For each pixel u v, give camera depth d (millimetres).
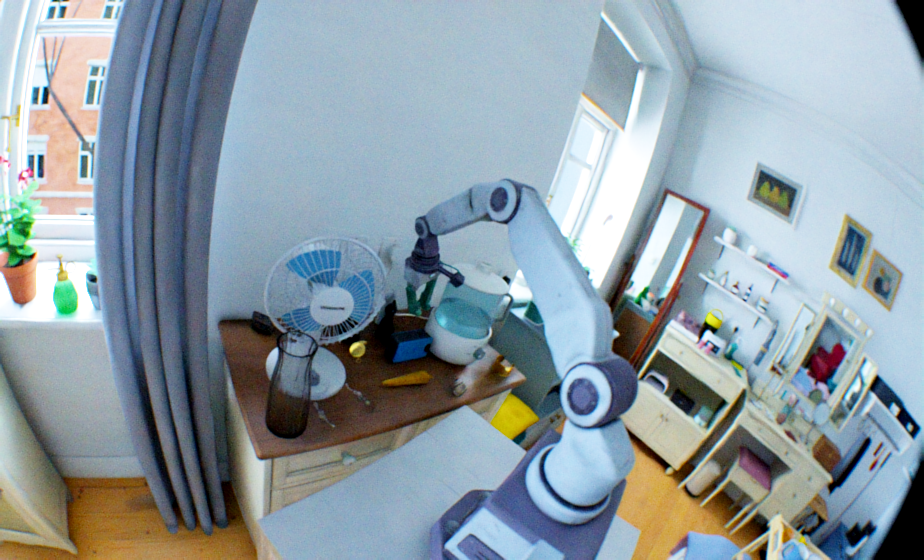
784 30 666
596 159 2083
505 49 929
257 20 586
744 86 1431
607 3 1270
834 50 425
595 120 1893
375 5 691
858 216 762
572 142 1812
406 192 997
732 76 1463
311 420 650
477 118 1002
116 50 345
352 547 413
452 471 603
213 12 475
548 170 1296
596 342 353
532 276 450
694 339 1681
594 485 296
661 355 2108
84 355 722
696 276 1935
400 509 500
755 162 1472
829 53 475
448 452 649
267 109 697
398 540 442
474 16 825
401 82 827
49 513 488
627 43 1606
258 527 406
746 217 1589
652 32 1307
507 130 1086
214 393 958
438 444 664
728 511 1228
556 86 1111
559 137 1244
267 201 799
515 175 1205
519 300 1592
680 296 1859
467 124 994
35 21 441
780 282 1357
